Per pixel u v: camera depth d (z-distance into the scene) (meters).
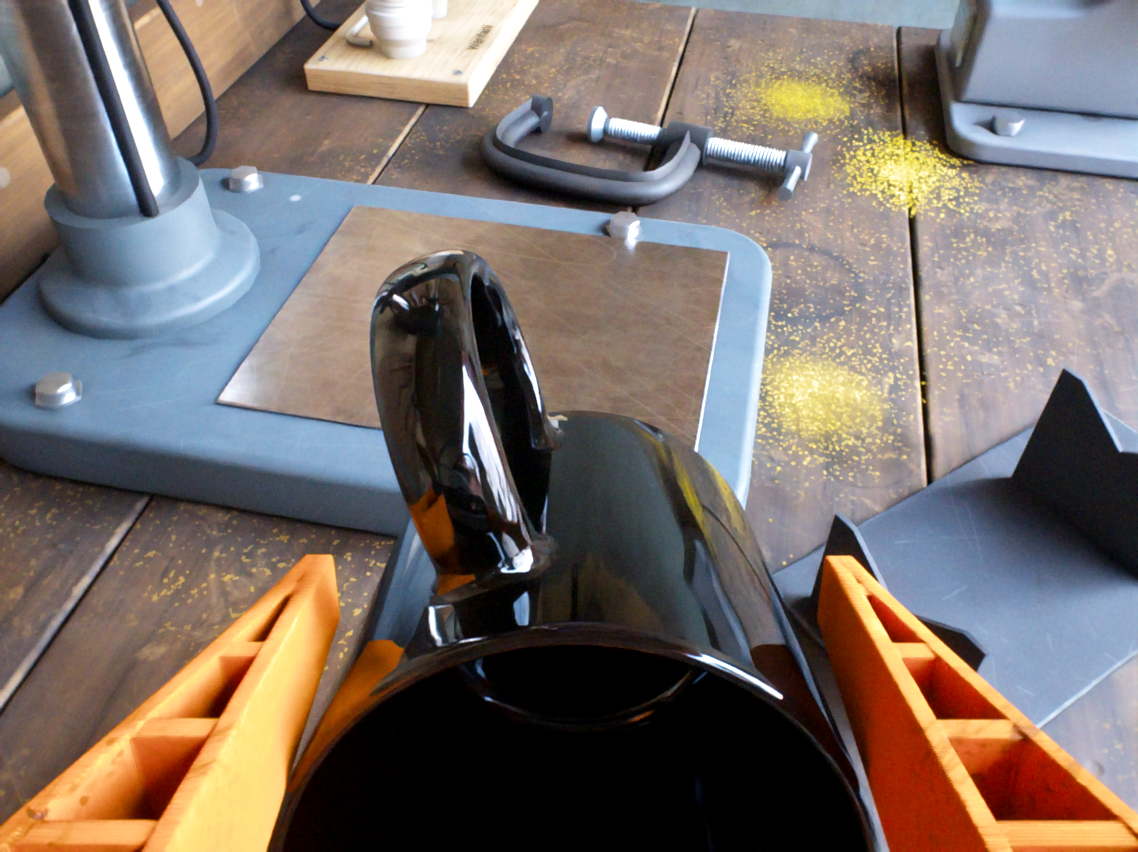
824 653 0.321
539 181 0.516
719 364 0.378
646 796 0.194
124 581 0.338
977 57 0.560
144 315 0.382
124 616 0.328
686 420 0.352
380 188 0.470
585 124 0.586
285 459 0.339
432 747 0.191
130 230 0.369
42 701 0.305
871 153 0.565
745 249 0.435
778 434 0.395
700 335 0.387
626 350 0.380
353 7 0.716
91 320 0.380
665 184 0.508
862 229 0.506
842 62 0.655
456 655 0.112
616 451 0.175
